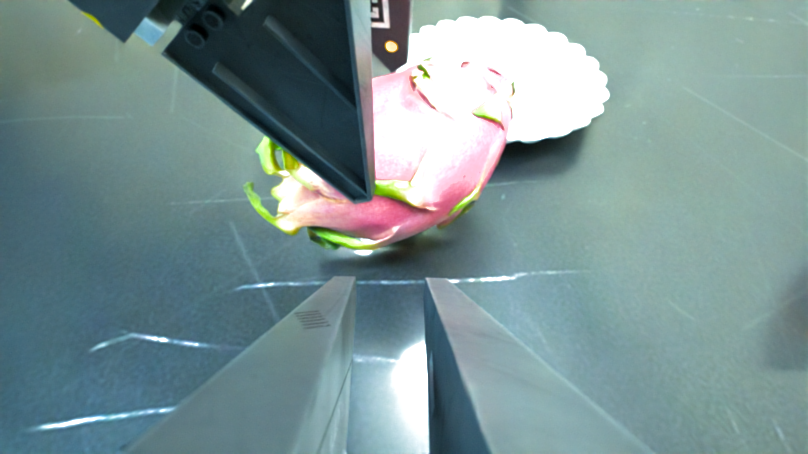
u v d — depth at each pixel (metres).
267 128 0.158
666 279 0.260
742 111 0.358
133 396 0.209
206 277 0.248
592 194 0.298
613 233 0.279
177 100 0.337
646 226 0.283
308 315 0.103
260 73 0.139
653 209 0.292
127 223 0.268
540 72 0.356
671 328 0.242
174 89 0.345
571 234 0.277
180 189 0.286
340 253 0.262
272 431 0.056
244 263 0.255
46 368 0.215
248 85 0.143
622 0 0.461
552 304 0.247
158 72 0.357
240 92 0.141
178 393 0.211
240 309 0.238
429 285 0.134
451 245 0.268
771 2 0.471
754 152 0.329
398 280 0.252
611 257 0.268
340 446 0.106
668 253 0.271
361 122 0.135
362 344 0.229
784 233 0.284
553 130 0.299
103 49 0.372
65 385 0.211
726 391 0.222
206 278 0.248
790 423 0.214
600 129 0.338
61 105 0.329
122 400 0.208
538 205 0.290
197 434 0.055
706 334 0.240
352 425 0.206
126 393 0.210
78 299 0.237
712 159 0.323
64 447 0.196
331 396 0.086
